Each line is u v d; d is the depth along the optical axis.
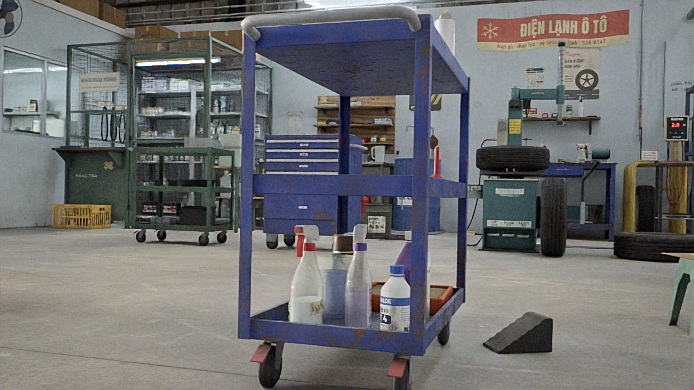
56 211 7.269
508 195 5.342
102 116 8.216
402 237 6.446
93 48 8.315
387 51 1.426
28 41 7.275
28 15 7.267
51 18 7.603
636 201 7.207
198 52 7.196
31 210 7.373
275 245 5.071
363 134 8.422
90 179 7.640
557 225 4.737
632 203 6.729
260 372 1.419
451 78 1.734
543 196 4.825
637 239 4.764
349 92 2.006
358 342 1.345
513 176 5.527
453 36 1.898
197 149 5.266
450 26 1.890
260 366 1.421
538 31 7.780
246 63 1.417
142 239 5.464
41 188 7.511
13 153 7.106
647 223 6.783
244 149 1.419
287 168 5.005
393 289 1.384
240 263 1.421
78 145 7.691
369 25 1.338
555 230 4.754
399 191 1.319
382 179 1.330
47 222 7.613
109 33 8.610
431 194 1.377
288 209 5.003
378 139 8.361
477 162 5.596
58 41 7.719
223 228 5.466
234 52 8.188
